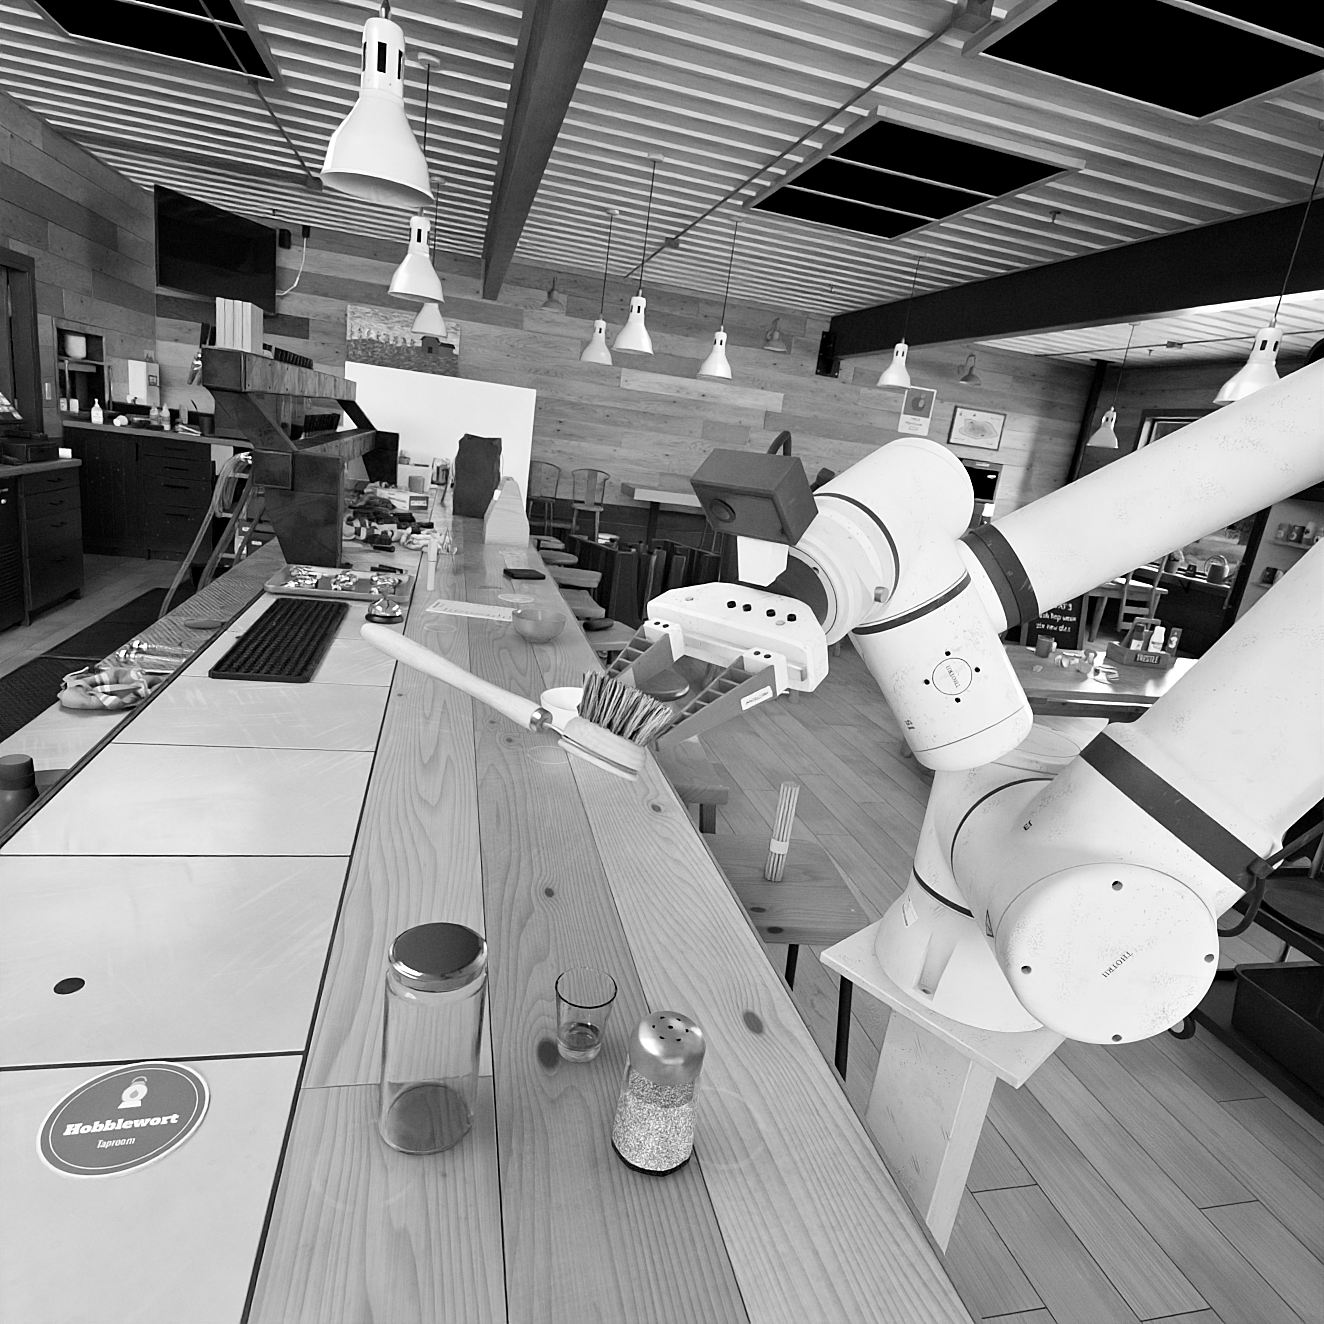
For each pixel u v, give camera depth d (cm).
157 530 675.4
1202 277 487.2
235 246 739.0
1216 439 70.8
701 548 1018.9
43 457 485.5
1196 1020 239.0
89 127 585.9
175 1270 47.1
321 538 230.7
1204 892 61.2
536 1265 50.3
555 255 851.1
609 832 105.8
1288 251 437.0
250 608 186.5
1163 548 73.2
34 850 85.0
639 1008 74.1
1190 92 331.6
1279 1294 171.5
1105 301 559.8
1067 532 72.8
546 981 76.0
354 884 86.9
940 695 62.5
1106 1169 197.6
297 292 840.1
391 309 864.3
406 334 871.0
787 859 166.7
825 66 361.1
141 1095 57.9
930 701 63.0
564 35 258.2
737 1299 49.9
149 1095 58.0
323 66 412.6
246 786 104.6
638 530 993.9
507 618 209.2
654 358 940.9
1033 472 1096.5
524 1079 64.3
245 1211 51.1
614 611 562.2
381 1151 56.4
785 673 49.4
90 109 541.3
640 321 527.9
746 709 48.3
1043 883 63.0
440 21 349.9
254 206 775.7
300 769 111.3
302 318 847.7
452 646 178.8
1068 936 62.1
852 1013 241.3
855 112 399.7
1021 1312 160.4
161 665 220.9
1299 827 389.4
